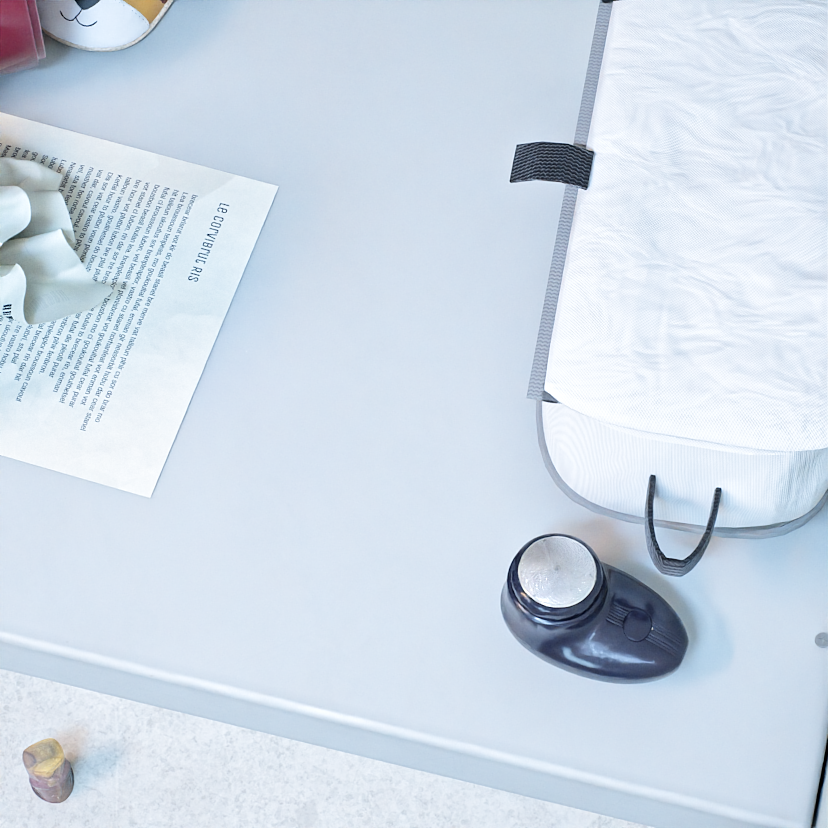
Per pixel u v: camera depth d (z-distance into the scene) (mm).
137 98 1072
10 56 1025
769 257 924
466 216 1042
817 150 946
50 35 1083
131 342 1011
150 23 1086
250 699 937
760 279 921
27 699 1384
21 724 1377
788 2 987
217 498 977
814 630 949
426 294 1023
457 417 995
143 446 987
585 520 972
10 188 985
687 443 901
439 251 1033
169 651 945
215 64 1081
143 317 1017
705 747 926
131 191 1047
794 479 917
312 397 999
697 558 908
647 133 954
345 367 1006
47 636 948
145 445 987
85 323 1015
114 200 1045
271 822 1349
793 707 934
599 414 900
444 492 978
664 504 940
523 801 1355
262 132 1063
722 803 915
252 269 1029
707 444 901
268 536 969
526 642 927
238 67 1080
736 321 913
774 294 918
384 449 988
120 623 950
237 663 942
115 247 1033
